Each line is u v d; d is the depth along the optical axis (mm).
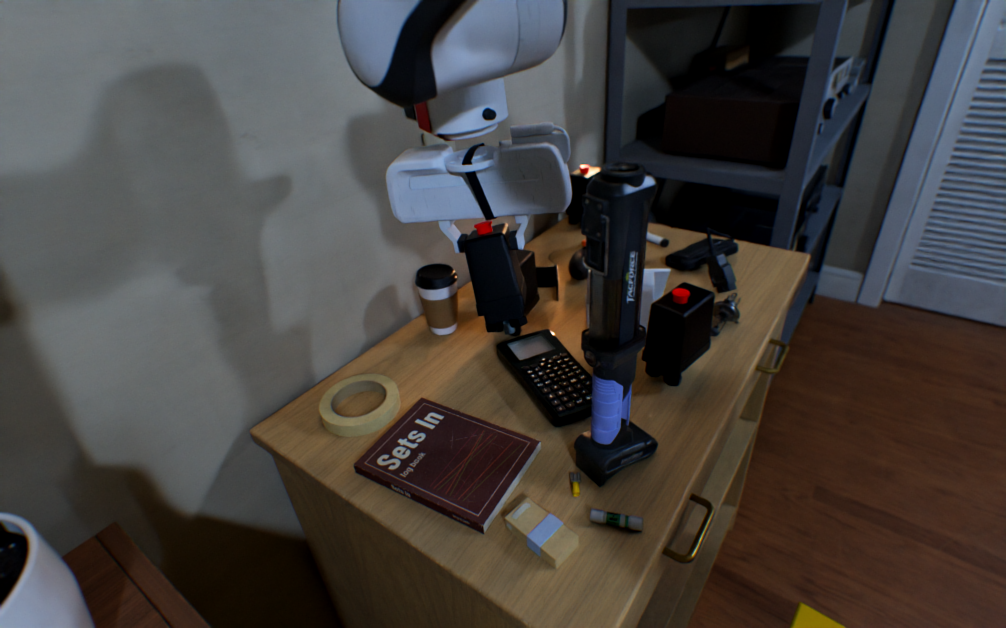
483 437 650
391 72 370
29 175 474
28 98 460
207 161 592
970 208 2033
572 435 664
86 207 514
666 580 931
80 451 566
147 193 553
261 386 726
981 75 1845
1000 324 2136
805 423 1768
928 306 2256
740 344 802
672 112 1264
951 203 2065
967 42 1778
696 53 1720
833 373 1971
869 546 1389
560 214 1273
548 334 814
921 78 1900
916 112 1951
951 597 1268
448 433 659
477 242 599
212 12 558
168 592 475
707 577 1252
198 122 574
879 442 1681
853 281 2324
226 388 684
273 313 711
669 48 1536
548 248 1120
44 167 481
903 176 2048
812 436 1718
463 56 384
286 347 742
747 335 821
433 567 542
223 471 712
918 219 2136
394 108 785
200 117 575
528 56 424
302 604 904
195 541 706
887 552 1372
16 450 520
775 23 2077
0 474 514
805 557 1373
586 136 1276
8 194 466
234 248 644
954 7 1759
